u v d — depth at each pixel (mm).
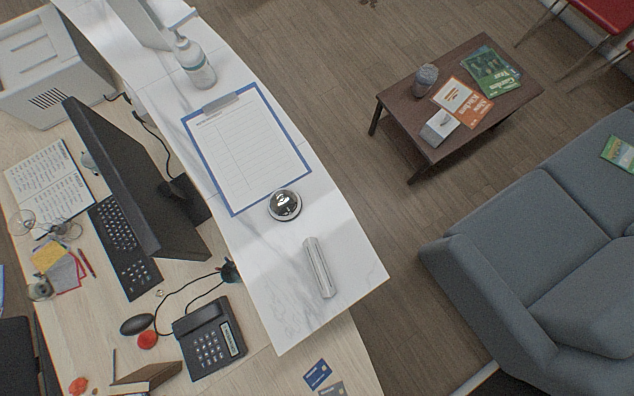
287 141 725
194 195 1054
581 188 1363
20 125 1164
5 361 1052
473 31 2191
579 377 891
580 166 1395
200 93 774
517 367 1201
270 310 613
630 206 1335
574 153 1416
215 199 687
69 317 950
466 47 1611
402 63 2114
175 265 994
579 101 2000
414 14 2247
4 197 1075
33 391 1097
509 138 1925
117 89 1208
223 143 726
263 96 765
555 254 1276
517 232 1307
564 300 1069
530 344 1037
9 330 1113
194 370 877
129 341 926
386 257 1710
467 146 1913
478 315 1258
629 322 851
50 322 946
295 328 602
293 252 648
